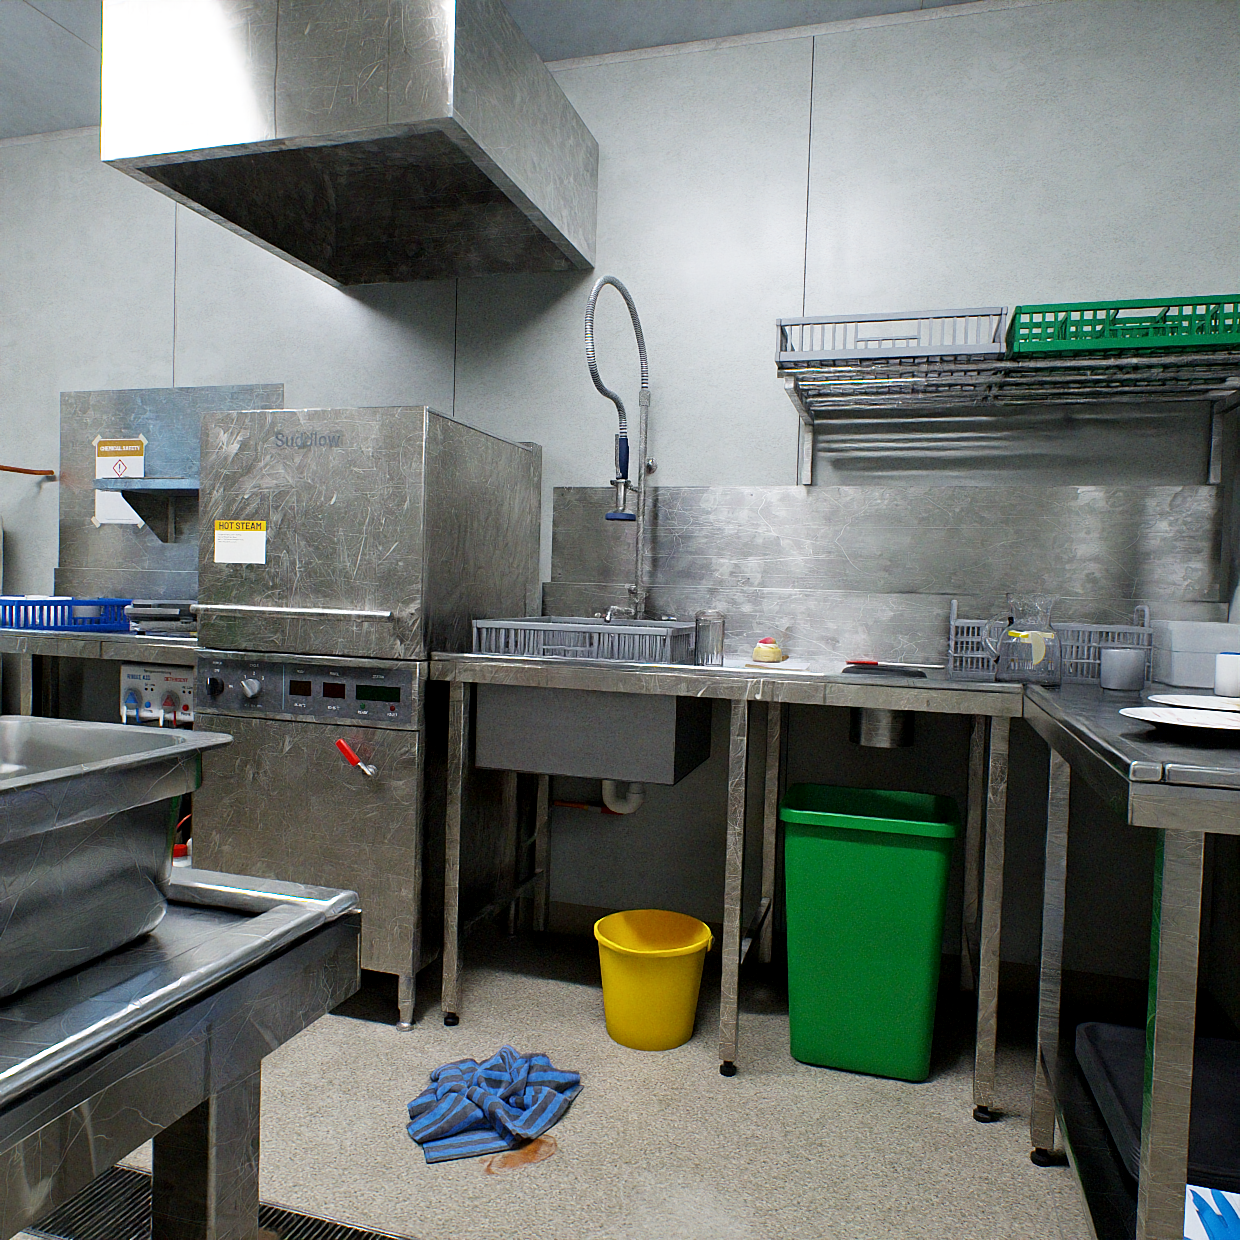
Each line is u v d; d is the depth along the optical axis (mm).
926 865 2046
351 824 2259
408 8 1977
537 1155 1787
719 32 2705
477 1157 1775
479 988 2520
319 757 2281
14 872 389
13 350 3522
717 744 2782
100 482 3116
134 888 454
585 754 2239
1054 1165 1807
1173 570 2424
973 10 2531
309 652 2287
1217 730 1306
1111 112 2442
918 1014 2076
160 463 3337
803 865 2125
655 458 2816
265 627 2321
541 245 2892
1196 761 1123
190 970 409
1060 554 2500
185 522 3312
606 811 2810
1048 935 1787
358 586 2243
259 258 3201
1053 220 2488
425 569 2211
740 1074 2112
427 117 1971
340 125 2031
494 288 2954
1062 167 2479
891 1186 1727
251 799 2340
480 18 2060
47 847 403
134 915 457
